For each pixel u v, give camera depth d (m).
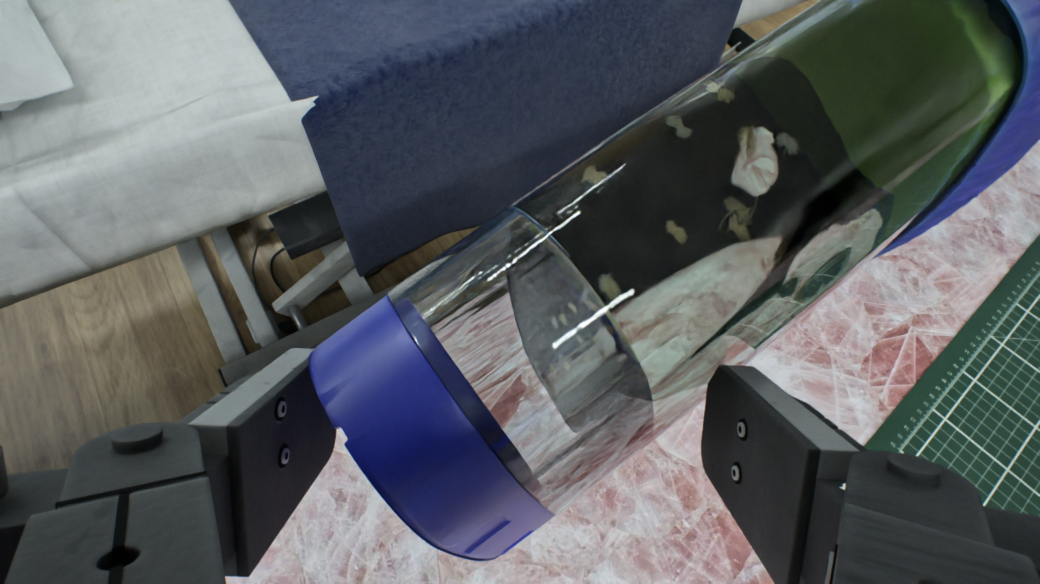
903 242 0.152
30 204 0.496
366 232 0.772
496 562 0.368
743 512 0.090
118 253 0.582
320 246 1.223
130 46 0.612
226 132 0.558
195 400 1.132
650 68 0.843
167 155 0.538
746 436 0.090
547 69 0.728
